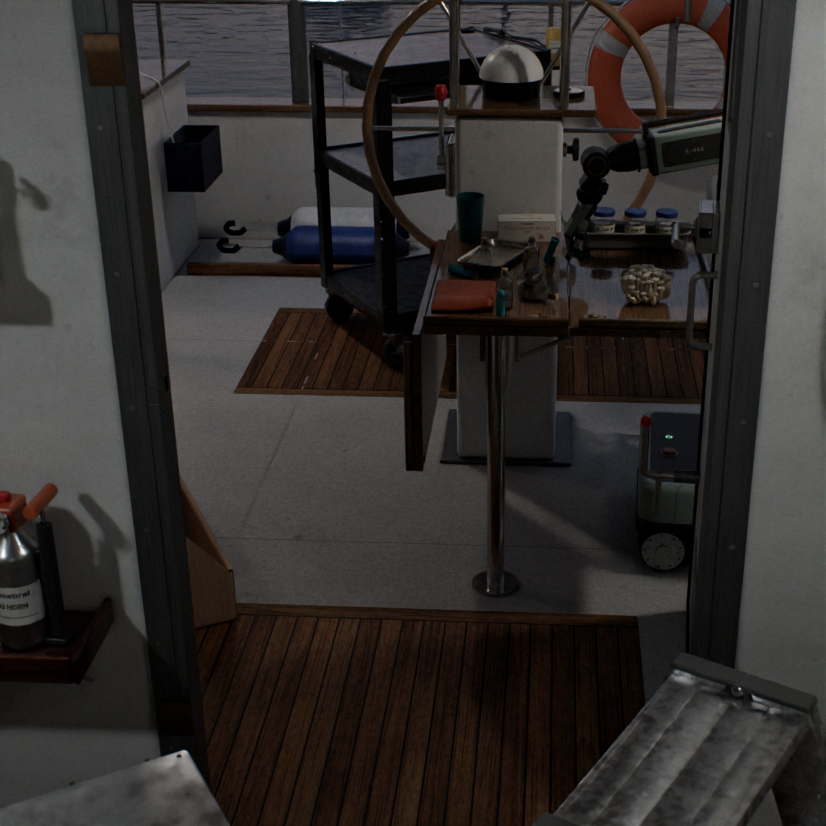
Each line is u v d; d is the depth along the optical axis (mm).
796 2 1840
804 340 2037
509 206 3875
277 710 3077
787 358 2051
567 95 3739
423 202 6177
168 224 5719
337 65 4708
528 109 3754
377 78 4144
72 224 2038
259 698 3118
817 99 1891
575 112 3744
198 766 2444
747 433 2100
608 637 3335
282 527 3841
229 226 6123
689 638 3200
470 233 3768
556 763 2906
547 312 3279
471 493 4021
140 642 2341
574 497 3996
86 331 2108
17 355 2133
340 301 5279
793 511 2155
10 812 1546
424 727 3019
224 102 6067
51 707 2411
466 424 4165
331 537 3789
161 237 5621
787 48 1861
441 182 4704
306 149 6112
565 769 2888
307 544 3754
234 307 5472
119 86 1944
